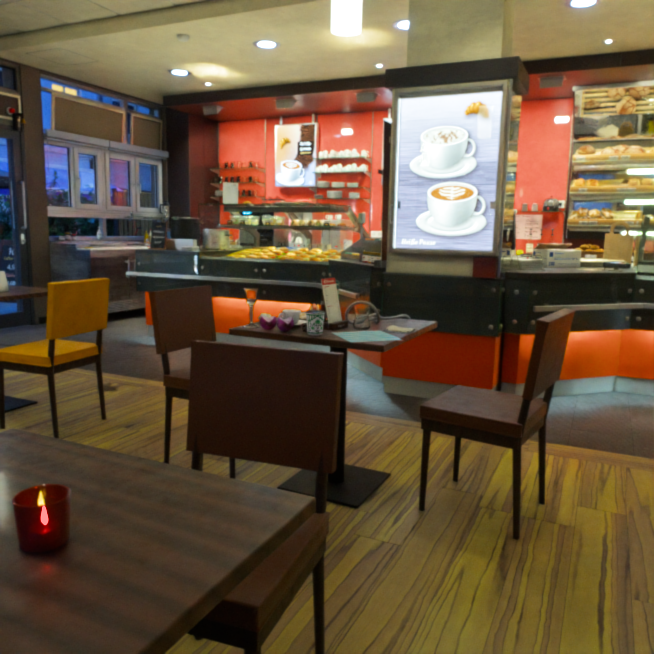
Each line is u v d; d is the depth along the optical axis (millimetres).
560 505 2592
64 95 7097
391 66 6365
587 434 3524
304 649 1672
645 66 5713
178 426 3521
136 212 8435
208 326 3150
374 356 4690
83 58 6294
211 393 1590
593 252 6752
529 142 7317
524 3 4553
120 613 650
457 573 2060
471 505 2576
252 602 1134
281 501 925
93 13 5323
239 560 758
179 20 5129
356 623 1787
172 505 904
